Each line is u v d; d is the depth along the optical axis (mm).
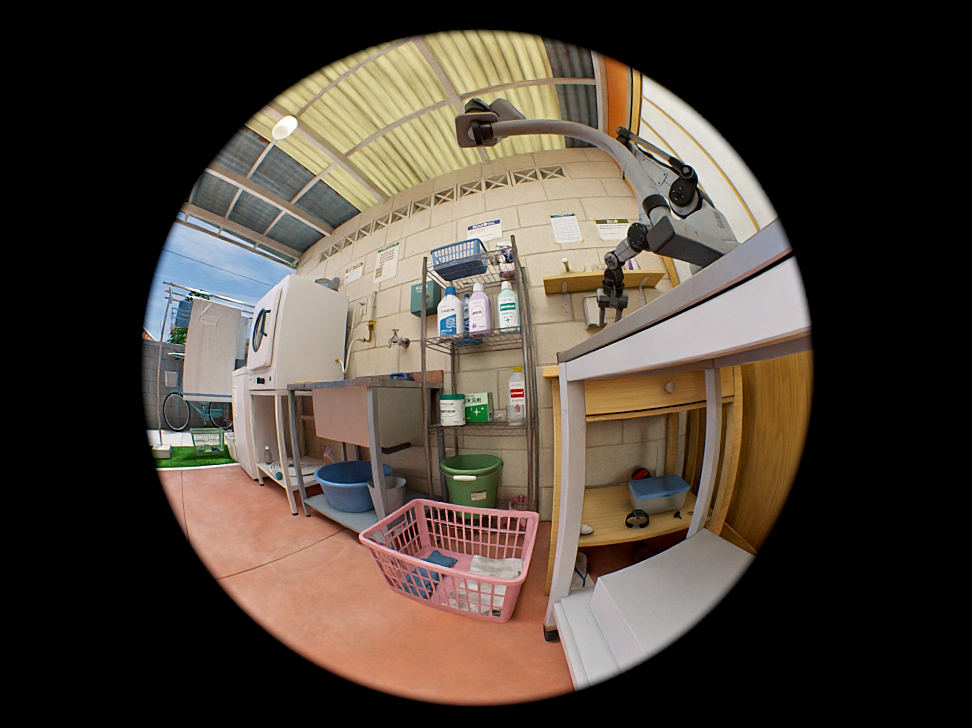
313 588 386
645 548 480
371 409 717
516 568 614
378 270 1488
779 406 209
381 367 1386
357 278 1562
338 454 1483
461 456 1087
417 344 1310
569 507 329
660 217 144
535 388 1046
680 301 103
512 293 919
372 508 927
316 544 653
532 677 150
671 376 441
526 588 523
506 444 1092
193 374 1091
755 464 276
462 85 647
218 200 726
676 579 166
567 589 303
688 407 419
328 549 647
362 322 1491
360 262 1583
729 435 363
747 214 200
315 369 1173
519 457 1065
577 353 298
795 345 99
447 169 1438
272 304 945
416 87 624
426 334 1300
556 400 539
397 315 1381
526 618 381
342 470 1146
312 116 572
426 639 298
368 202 1674
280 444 877
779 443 185
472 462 1091
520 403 970
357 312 1518
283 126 425
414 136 1059
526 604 444
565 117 851
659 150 160
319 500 910
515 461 1069
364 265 1563
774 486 157
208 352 1301
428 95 705
